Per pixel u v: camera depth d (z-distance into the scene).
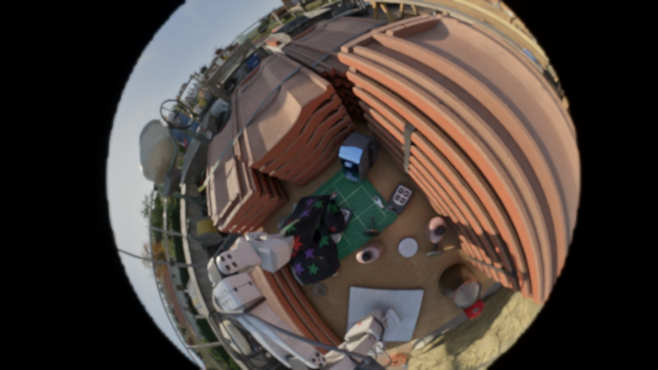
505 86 0.067
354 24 0.273
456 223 0.196
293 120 0.237
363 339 0.130
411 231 0.293
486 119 0.077
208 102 1.984
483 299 0.237
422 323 0.207
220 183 0.388
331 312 0.289
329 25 0.331
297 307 0.254
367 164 0.321
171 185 0.672
